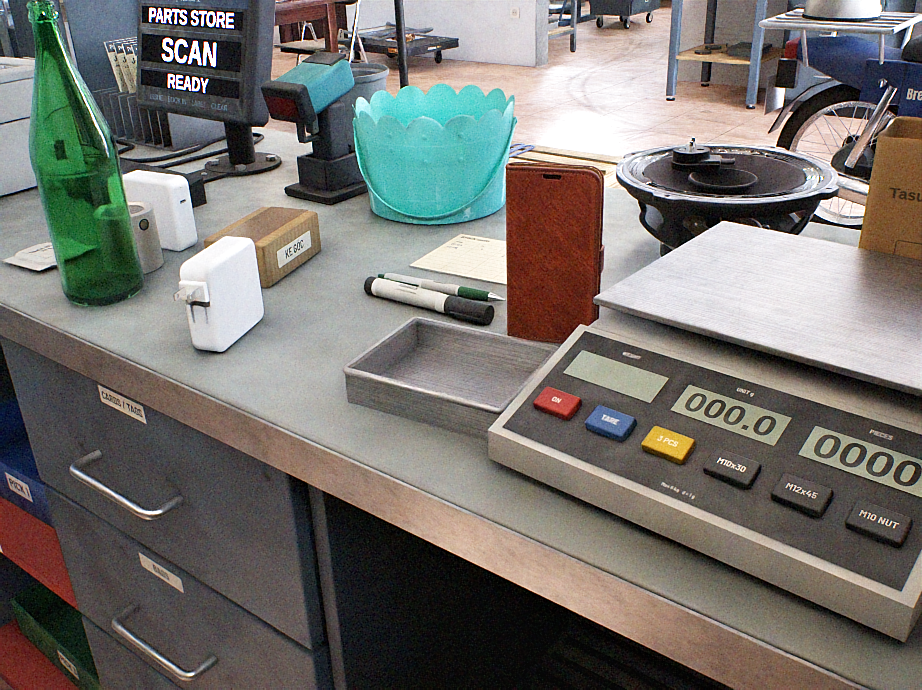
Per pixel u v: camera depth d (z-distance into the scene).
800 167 0.874
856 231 0.970
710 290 0.631
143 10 1.230
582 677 0.989
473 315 0.791
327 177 1.124
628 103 5.765
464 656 0.945
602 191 0.699
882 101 3.001
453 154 0.998
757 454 0.515
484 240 0.982
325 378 0.717
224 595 0.841
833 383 0.544
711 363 0.581
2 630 1.599
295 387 0.705
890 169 0.665
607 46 7.867
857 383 0.543
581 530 0.535
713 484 0.507
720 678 0.478
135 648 1.026
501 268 0.907
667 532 0.513
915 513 0.463
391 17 7.763
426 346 0.749
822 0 3.047
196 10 1.164
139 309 0.853
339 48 5.505
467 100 1.134
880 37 2.883
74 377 0.854
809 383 0.545
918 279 0.635
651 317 0.603
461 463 0.603
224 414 0.694
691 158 0.883
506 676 1.039
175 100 1.218
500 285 0.873
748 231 0.735
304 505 0.709
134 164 1.207
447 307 0.806
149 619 0.966
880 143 0.663
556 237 0.714
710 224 0.884
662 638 0.493
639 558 0.511
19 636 1.585
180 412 0.736
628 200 1.095
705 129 5.080
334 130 1.123
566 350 0.620
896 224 0.678
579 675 0.991
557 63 7.191
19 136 1.199
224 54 1.144
